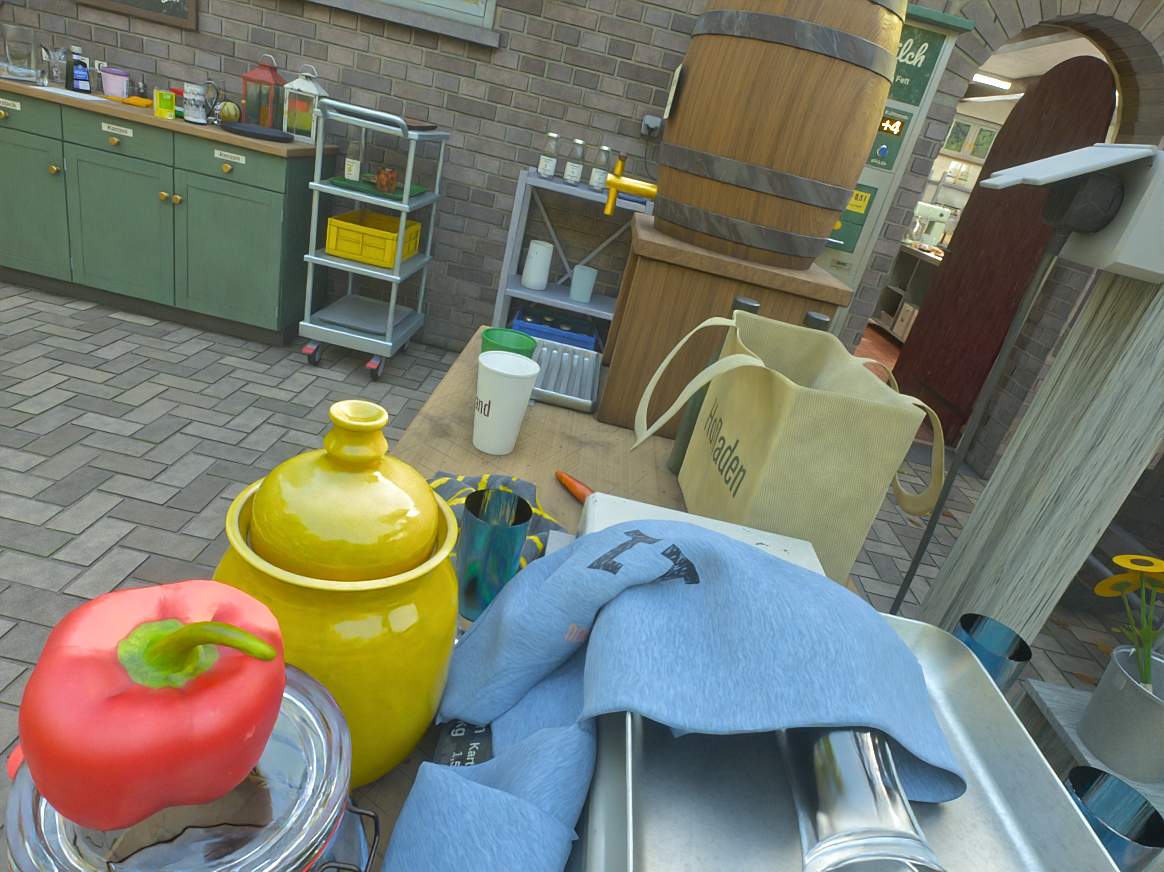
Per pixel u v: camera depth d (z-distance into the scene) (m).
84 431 2.231
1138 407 0.516
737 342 0.730
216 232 2.952
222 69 3.213
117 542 1.809
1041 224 3.770
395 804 0.428
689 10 2.998
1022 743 0.402
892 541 2.859
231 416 2.539
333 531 0.352
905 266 6.979
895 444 0.624
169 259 3.010
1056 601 0.591
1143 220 0.457
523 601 0.473
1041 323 3.614
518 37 3.077
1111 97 3.441
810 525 0.658
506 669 0.434
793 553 0.605
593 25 3.039
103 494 1.970
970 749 0.428
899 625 0.486
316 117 3.062
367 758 0.395
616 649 0.383
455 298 3.587
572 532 0.759
